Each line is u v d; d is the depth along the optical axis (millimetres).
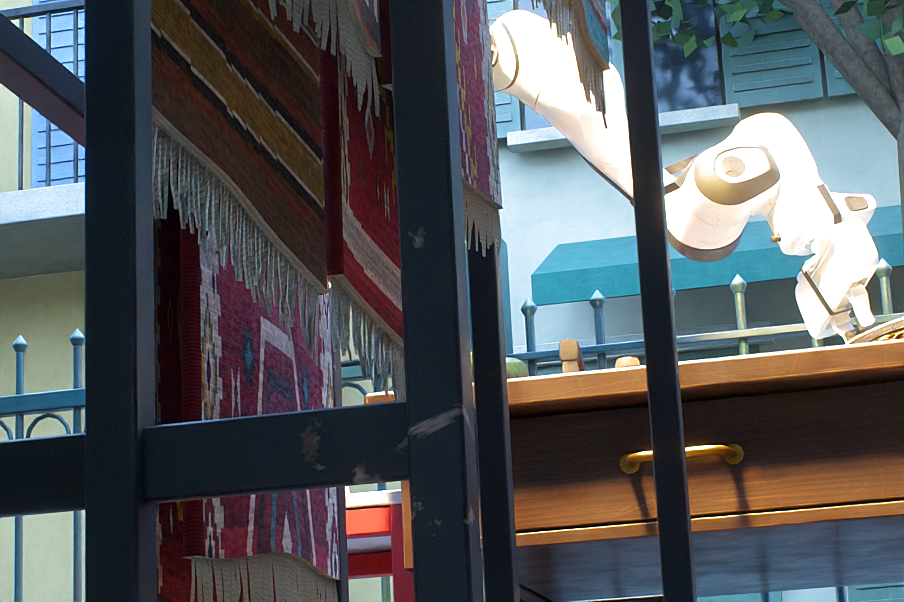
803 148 2576
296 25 1011
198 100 960
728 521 2081
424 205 769
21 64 1021
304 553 1344
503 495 1466
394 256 1309
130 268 791
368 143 1286
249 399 1264
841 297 2493
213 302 1229
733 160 2530
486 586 1453
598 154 2623
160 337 1238
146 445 779
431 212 767
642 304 1478
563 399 2113
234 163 1012
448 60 788
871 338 2420
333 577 1418
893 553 2335
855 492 2059
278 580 1287
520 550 2151
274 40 1106
